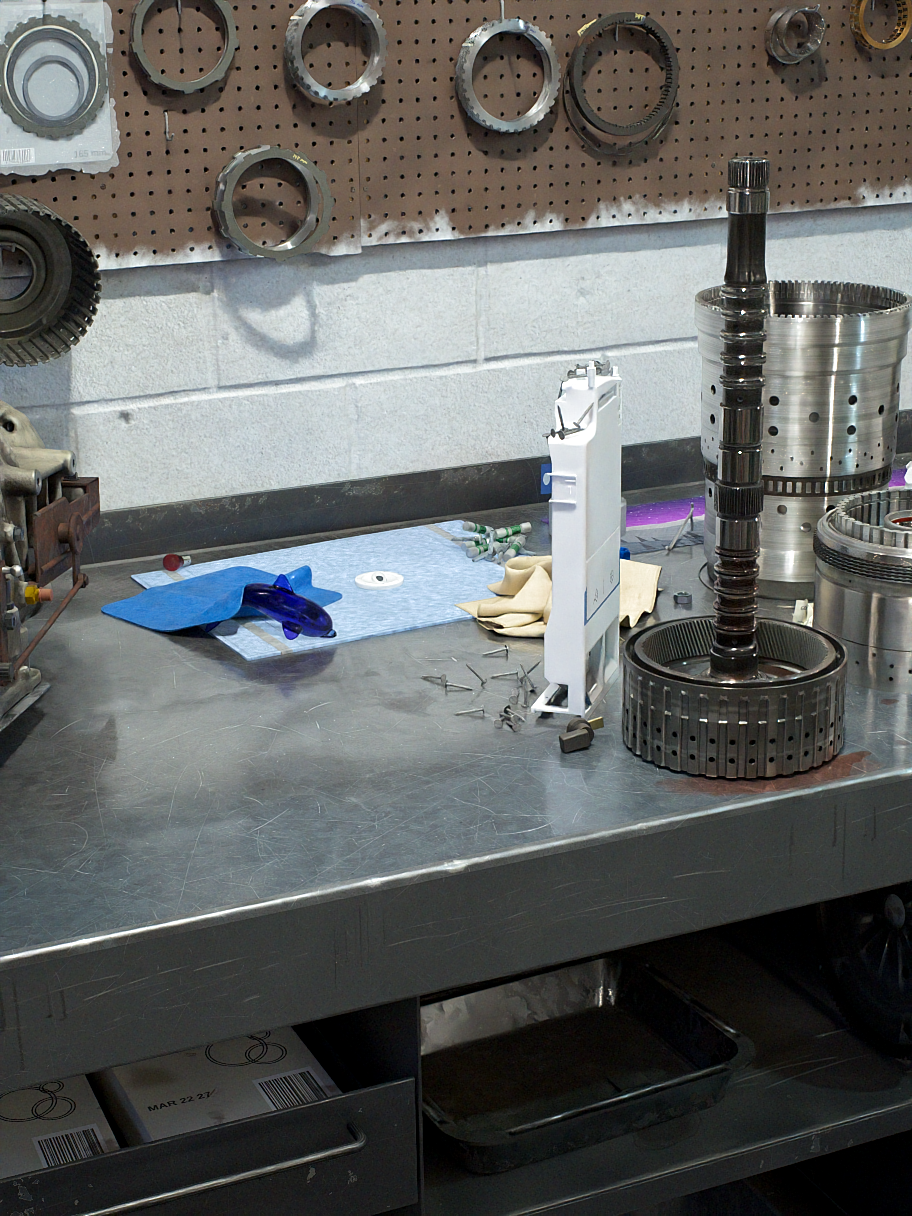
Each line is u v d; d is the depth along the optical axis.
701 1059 2.331
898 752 2.141
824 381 2.520
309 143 2.754
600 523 2.225
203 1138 1.914
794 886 2.078
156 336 2.773
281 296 2.831
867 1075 2.323
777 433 2.785
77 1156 1.996
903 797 2.105
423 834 1.964
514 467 3.042
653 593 2.599
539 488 3.070
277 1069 2.144
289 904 1.839
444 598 2.645
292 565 2.792
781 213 3.125
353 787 2.074
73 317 2.628
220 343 2.814
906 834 2.121
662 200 3.000
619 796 2.043
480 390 2.998
